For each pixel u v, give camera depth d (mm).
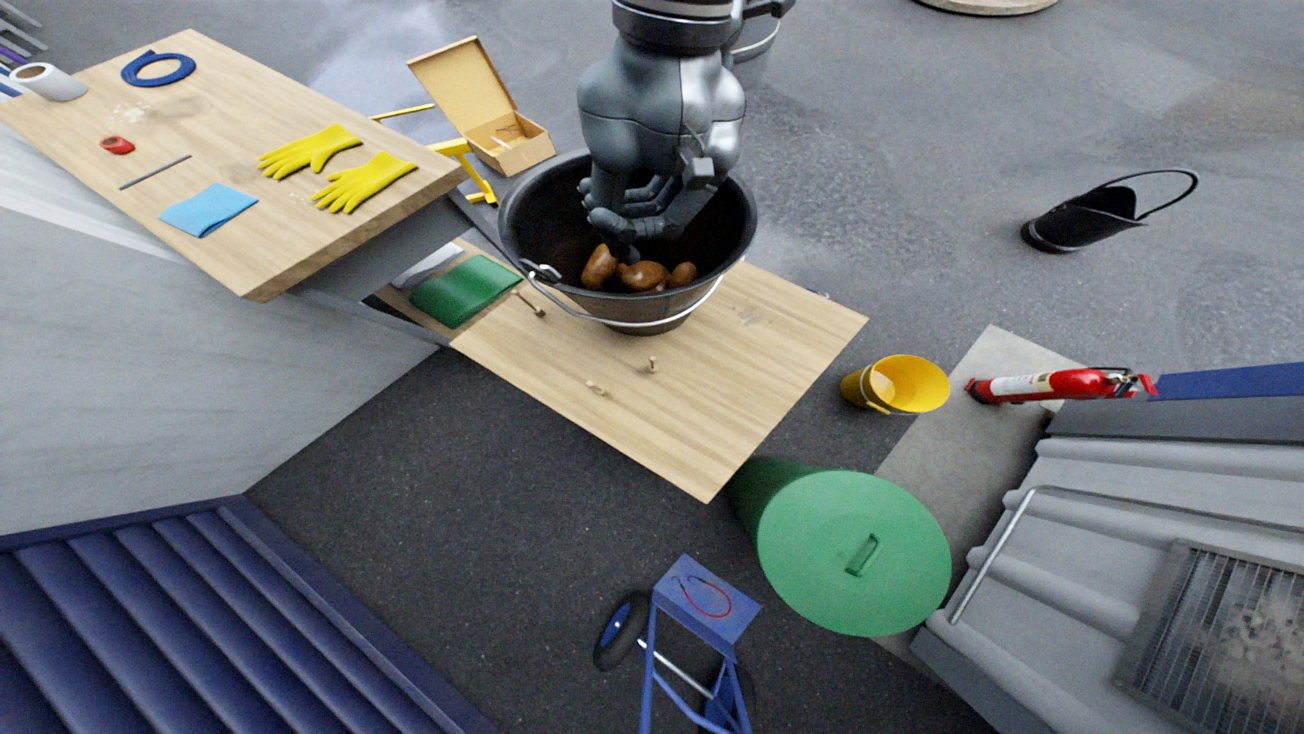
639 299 306
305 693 865
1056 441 1167
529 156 1801
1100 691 691
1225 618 636
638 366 555
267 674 857
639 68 210
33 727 615
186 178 706
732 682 924
